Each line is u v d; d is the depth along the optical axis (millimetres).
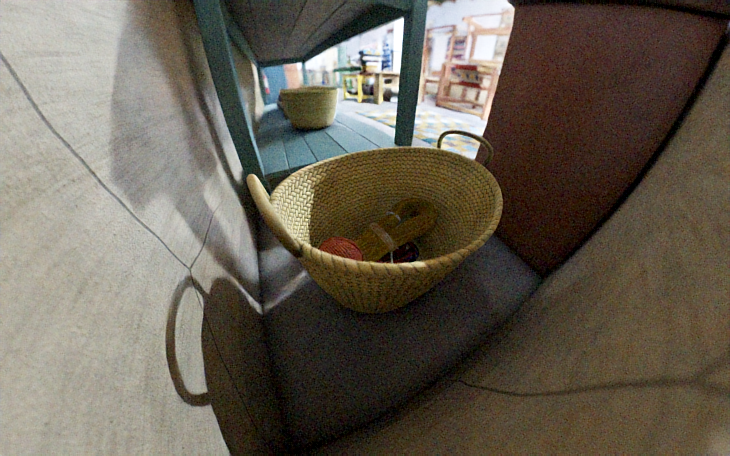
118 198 103
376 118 1921
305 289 460
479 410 100
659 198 98
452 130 374
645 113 159
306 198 355
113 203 97
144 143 144
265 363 298
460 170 398
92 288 65
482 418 87
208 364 157
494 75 1975
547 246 437
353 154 404
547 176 392
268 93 2206
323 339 369
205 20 218
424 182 473
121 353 69
